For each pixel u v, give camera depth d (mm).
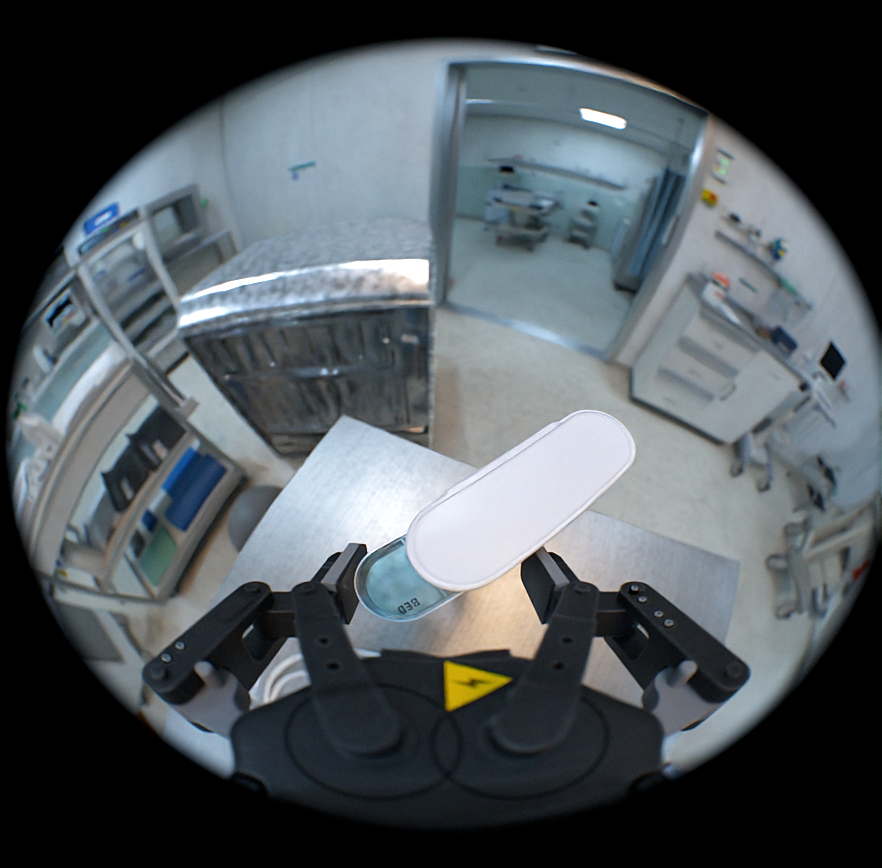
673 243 930
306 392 845
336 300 549
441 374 1658
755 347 816
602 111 1020
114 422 431
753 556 1006
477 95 1303
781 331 756
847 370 512
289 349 669
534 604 94
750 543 1061
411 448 342
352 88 477
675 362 1207
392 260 533
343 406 917
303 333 637
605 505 1235
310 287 530
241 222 1729
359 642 212
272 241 719
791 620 608
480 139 2791
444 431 1429
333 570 89
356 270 530
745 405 1105
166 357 1512
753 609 791
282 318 591
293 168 1154
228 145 795
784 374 793
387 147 973
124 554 673
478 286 2379
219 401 1471
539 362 1782
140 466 662
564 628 52
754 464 1420
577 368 1782
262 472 1230
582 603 67
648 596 63
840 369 513
